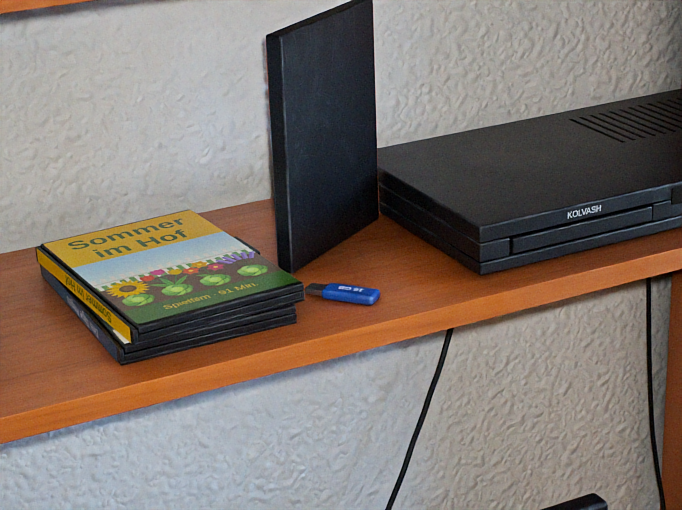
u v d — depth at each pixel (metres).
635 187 1.207
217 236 1.186
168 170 1.321
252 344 1.068
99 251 1.165
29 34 1.225
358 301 1.122
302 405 1.469
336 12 1.171
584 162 1.267
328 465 1.507
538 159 1.278
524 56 1.454
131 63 1.273
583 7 1.467
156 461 1.413
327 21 1.160
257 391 1.440
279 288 1.088
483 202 1.187
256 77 1.331
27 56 1.230
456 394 1.553
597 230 1.192
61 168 1.275
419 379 1.524
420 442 1.552
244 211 1.316
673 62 1.541
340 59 1.186
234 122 1.335
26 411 0.987
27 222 1.277
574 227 1.180
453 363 1.538
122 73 1.272
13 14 1.213
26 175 1.263
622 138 1.322
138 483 1.412
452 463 1.581
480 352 1.549
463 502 1.606
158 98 1.295
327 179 1.200
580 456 1.662
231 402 1.430
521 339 1.569
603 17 1.482
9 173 1.255
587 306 1.595
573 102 1.499
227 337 1.075
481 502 1.618
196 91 1.309
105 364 1.047
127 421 1.385
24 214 1.273
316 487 1.510
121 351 1.040
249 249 1.158
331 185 1.207
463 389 1.555
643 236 1.230
